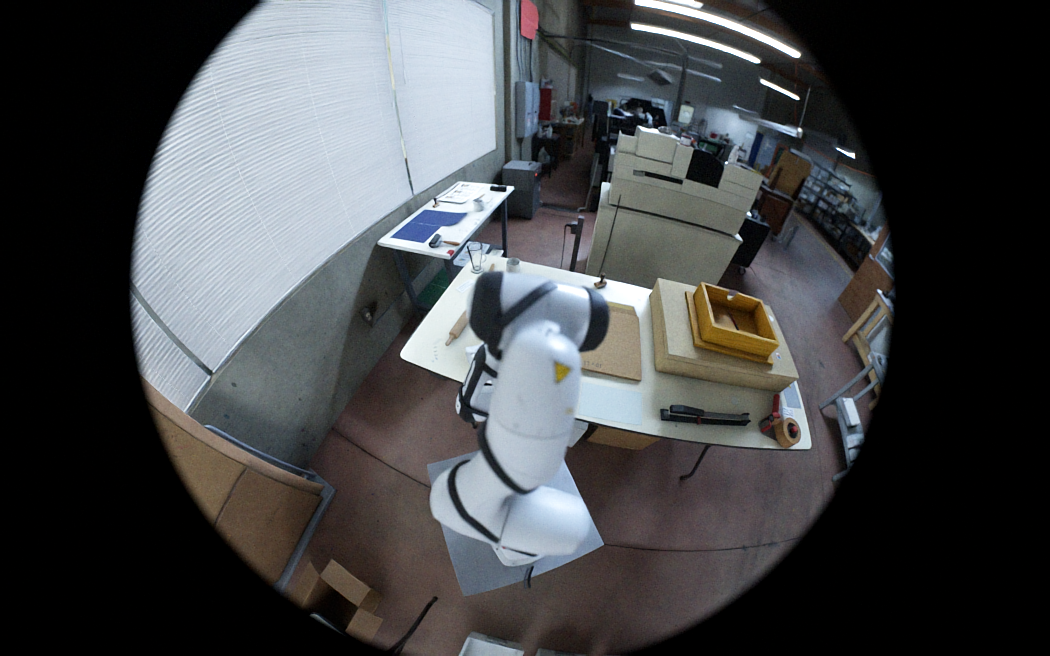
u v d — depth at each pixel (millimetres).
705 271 1948
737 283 2590
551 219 3610
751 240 2344
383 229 1667
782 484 951
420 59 1436
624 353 931
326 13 664
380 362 1879
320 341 1314
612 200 1885
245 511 578
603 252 2219
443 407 1634
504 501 291
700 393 792
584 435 1487
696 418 715
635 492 1186
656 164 1573
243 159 673
